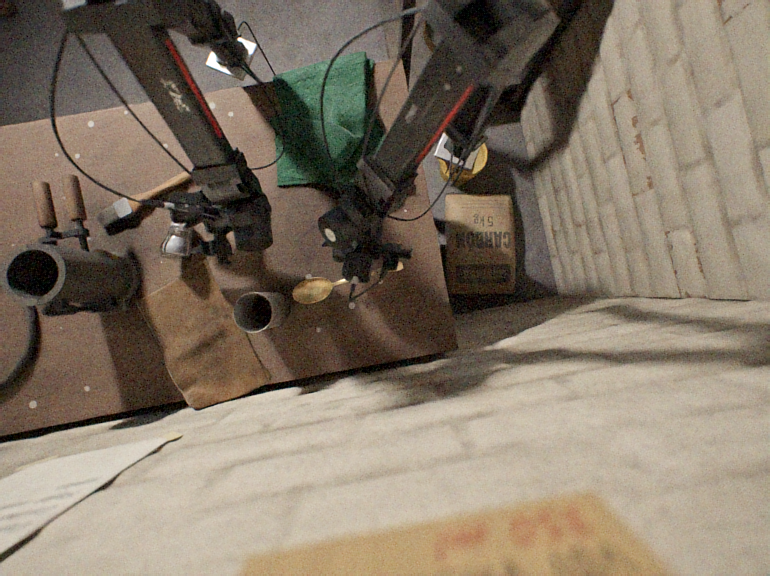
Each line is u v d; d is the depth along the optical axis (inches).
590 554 5.13
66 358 28.45
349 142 27.84
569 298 54.77
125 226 29.15
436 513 9.89
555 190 57.26
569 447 11.86
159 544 10.77
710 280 32.49
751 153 27.38
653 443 11.19
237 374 28.23
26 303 22.35
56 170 29.47
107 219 28.57
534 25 13.08
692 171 32.35
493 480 10.77
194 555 9.98
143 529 11.76
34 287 23.87
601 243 47.49
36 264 24.05
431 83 14.59
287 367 28.35
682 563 6.96
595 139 44.91
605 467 10.42
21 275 23.31
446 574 5.20
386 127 29.64
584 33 43.31
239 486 13.43
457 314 61.89
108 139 29.64
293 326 28.57
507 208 60.55
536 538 5.57
